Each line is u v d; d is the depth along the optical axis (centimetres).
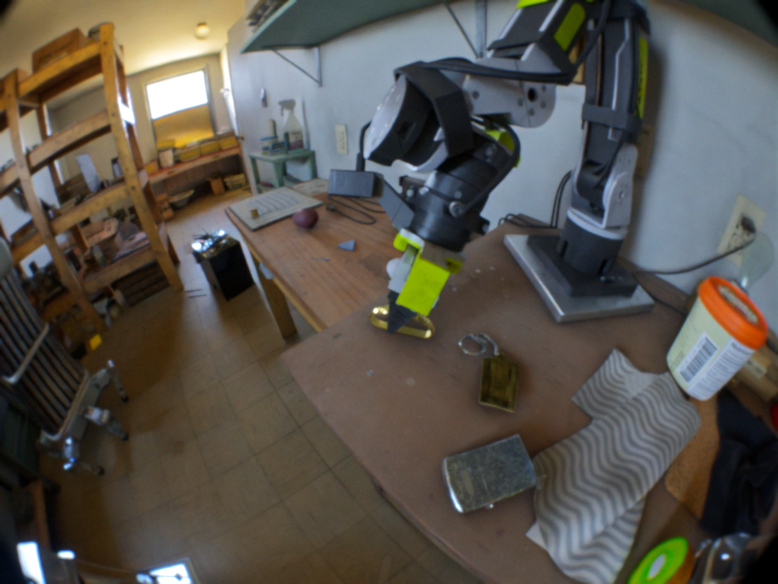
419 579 51.0
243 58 152.9
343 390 23.1
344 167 101.0
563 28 12.1
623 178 22.6
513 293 33.2
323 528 66.2
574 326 27.7
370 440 19.3
